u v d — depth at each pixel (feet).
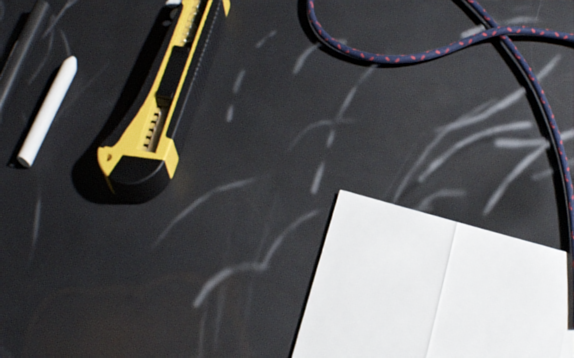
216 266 1.828
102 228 1.860
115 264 1.825
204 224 1.868
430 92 2.015
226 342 1.758
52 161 1.929
